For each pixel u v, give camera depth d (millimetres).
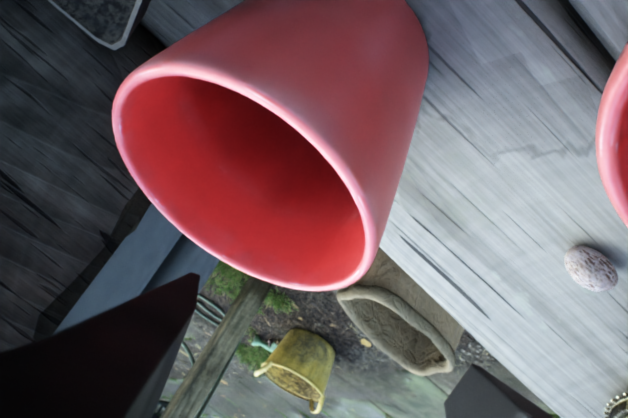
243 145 254
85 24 195
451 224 306
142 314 62
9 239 236
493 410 86
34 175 247
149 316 62
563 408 398
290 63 160
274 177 256
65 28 272
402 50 199
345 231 224
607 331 313
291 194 252
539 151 242
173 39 297
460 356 2153
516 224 283
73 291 245
